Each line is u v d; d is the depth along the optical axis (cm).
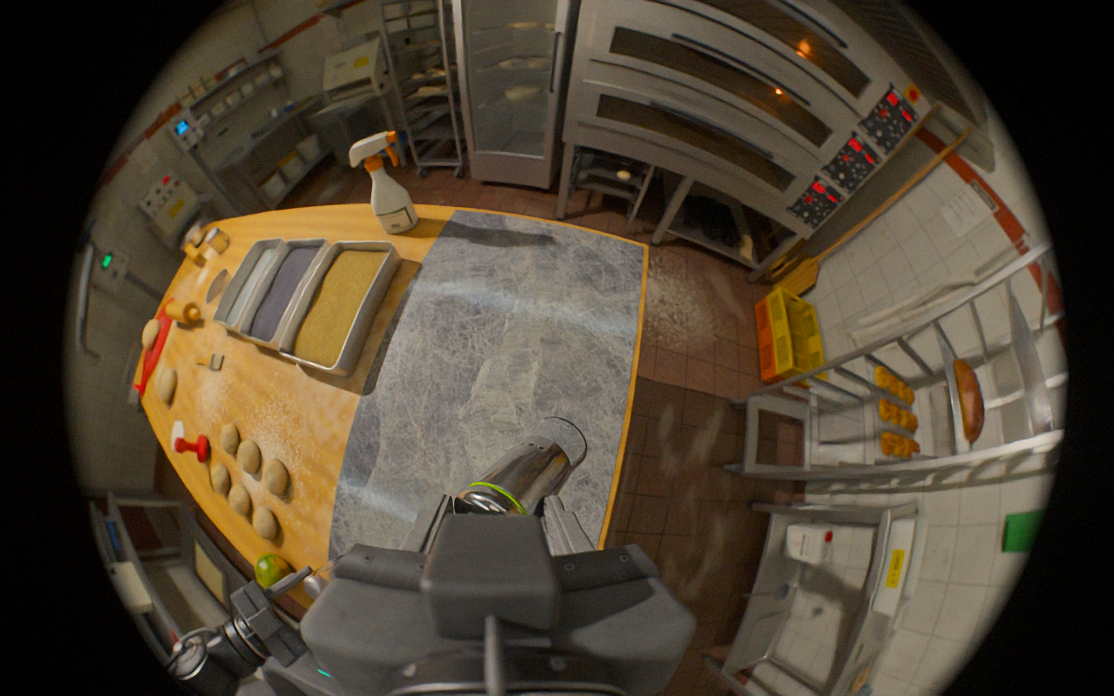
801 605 76.9
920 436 50.7
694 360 146.3
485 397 38.4
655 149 103.0
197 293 35.1
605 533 34.0
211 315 34.4
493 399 38.4
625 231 166.9
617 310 45.4
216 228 34.8
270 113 82.2
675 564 108.5
